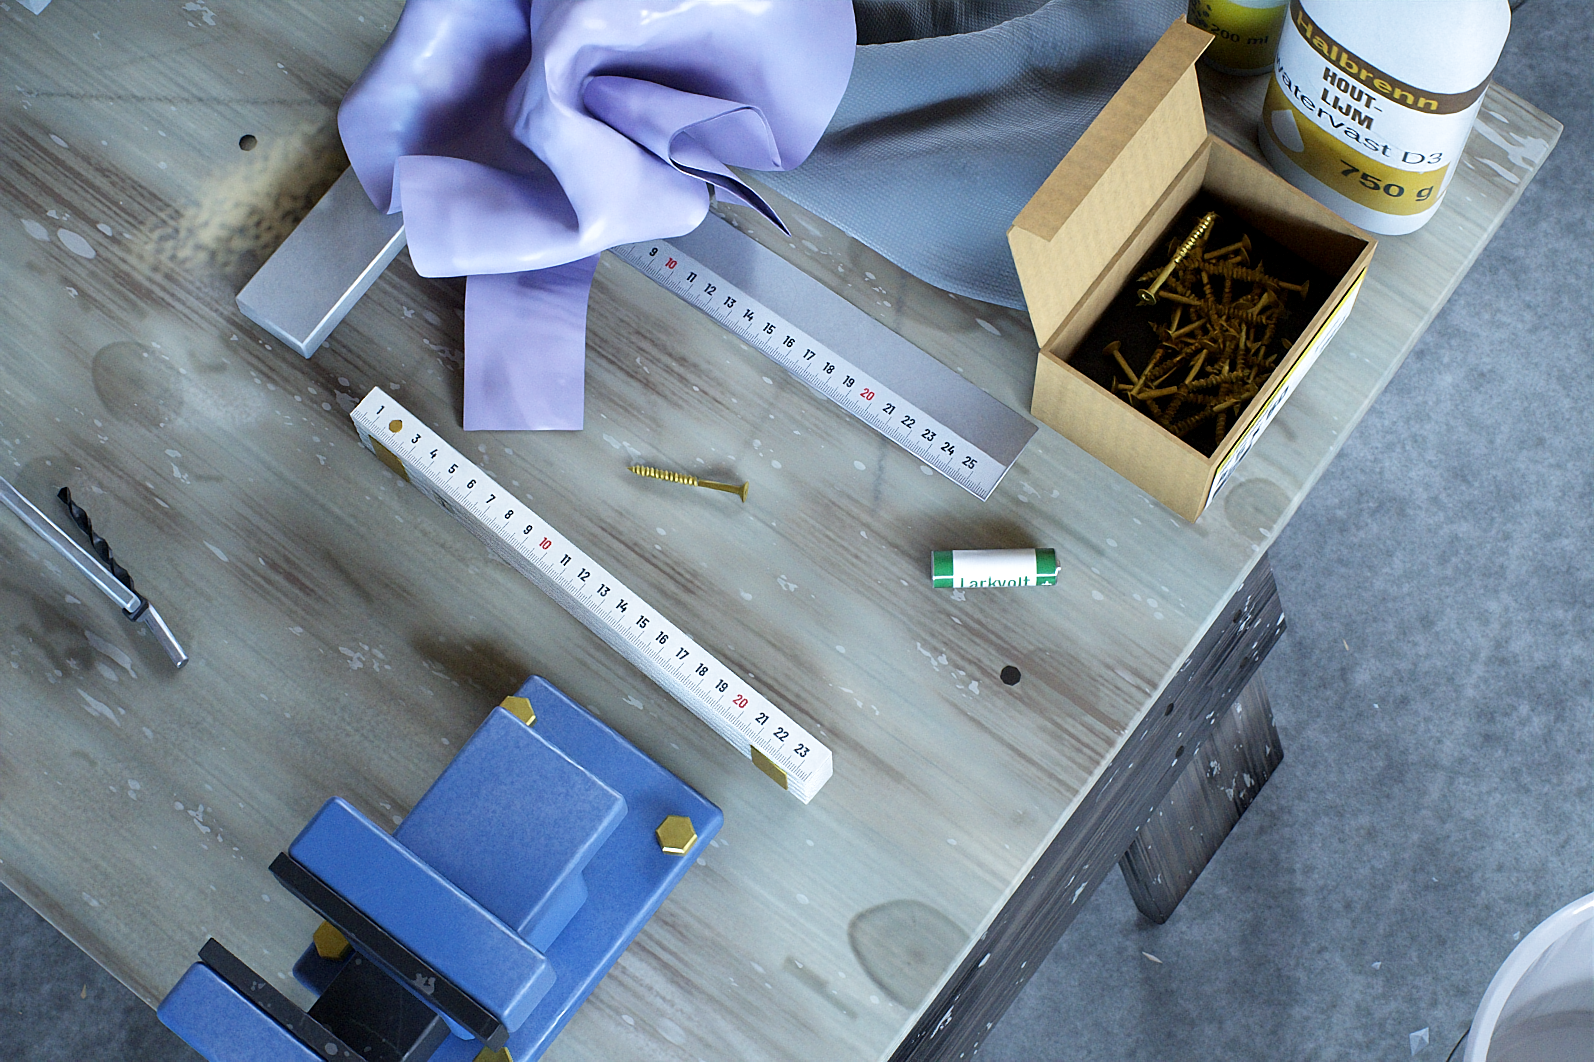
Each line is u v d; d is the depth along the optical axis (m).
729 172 1.113
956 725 1.077
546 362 1.122
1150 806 1.737
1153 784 1.725
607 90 1.107
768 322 1.135
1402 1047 1.870
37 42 1.200
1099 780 1.658
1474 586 1.987
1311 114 1.095
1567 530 2.001
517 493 1.116
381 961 0.955
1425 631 1.976
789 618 1.094
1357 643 1.975
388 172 1.151
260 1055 0.933
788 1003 1.040
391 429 1.094
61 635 1.100
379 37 1.194
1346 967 1.891
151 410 1.134
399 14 1.198
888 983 1.042
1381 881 1.912
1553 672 1.962
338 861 0.956
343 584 1.105
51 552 1.113
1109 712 1.077
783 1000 1.040
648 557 1.105
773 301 1.139
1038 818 1.063
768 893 1.055
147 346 1.145
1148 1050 1.876
